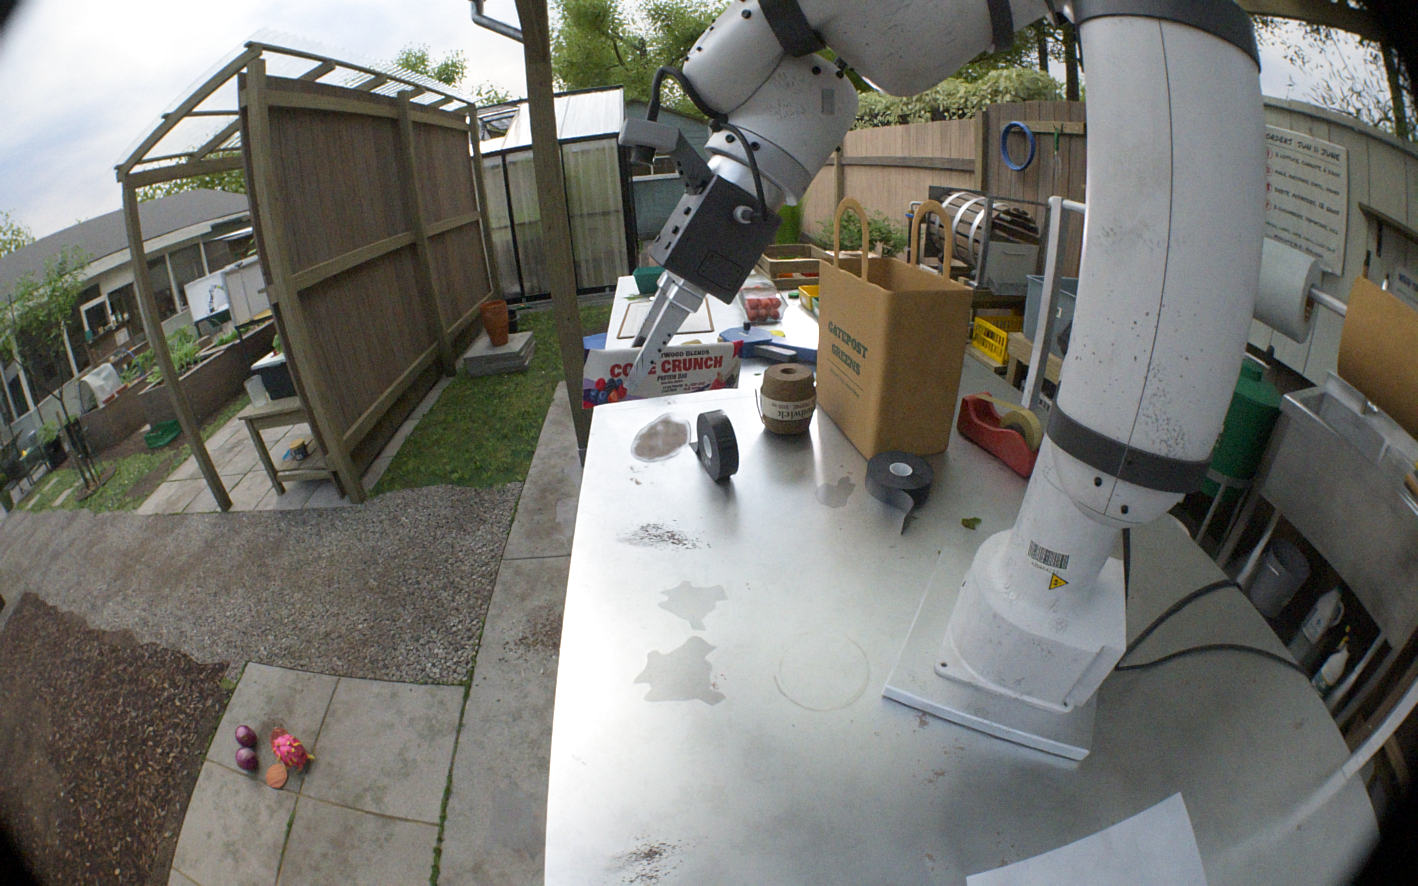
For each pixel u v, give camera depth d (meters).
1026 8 0.165
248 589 1.542
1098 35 0.095
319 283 1.950
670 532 0.547
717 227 0.310
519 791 0.990
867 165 4.733
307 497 2.166
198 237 7.015
